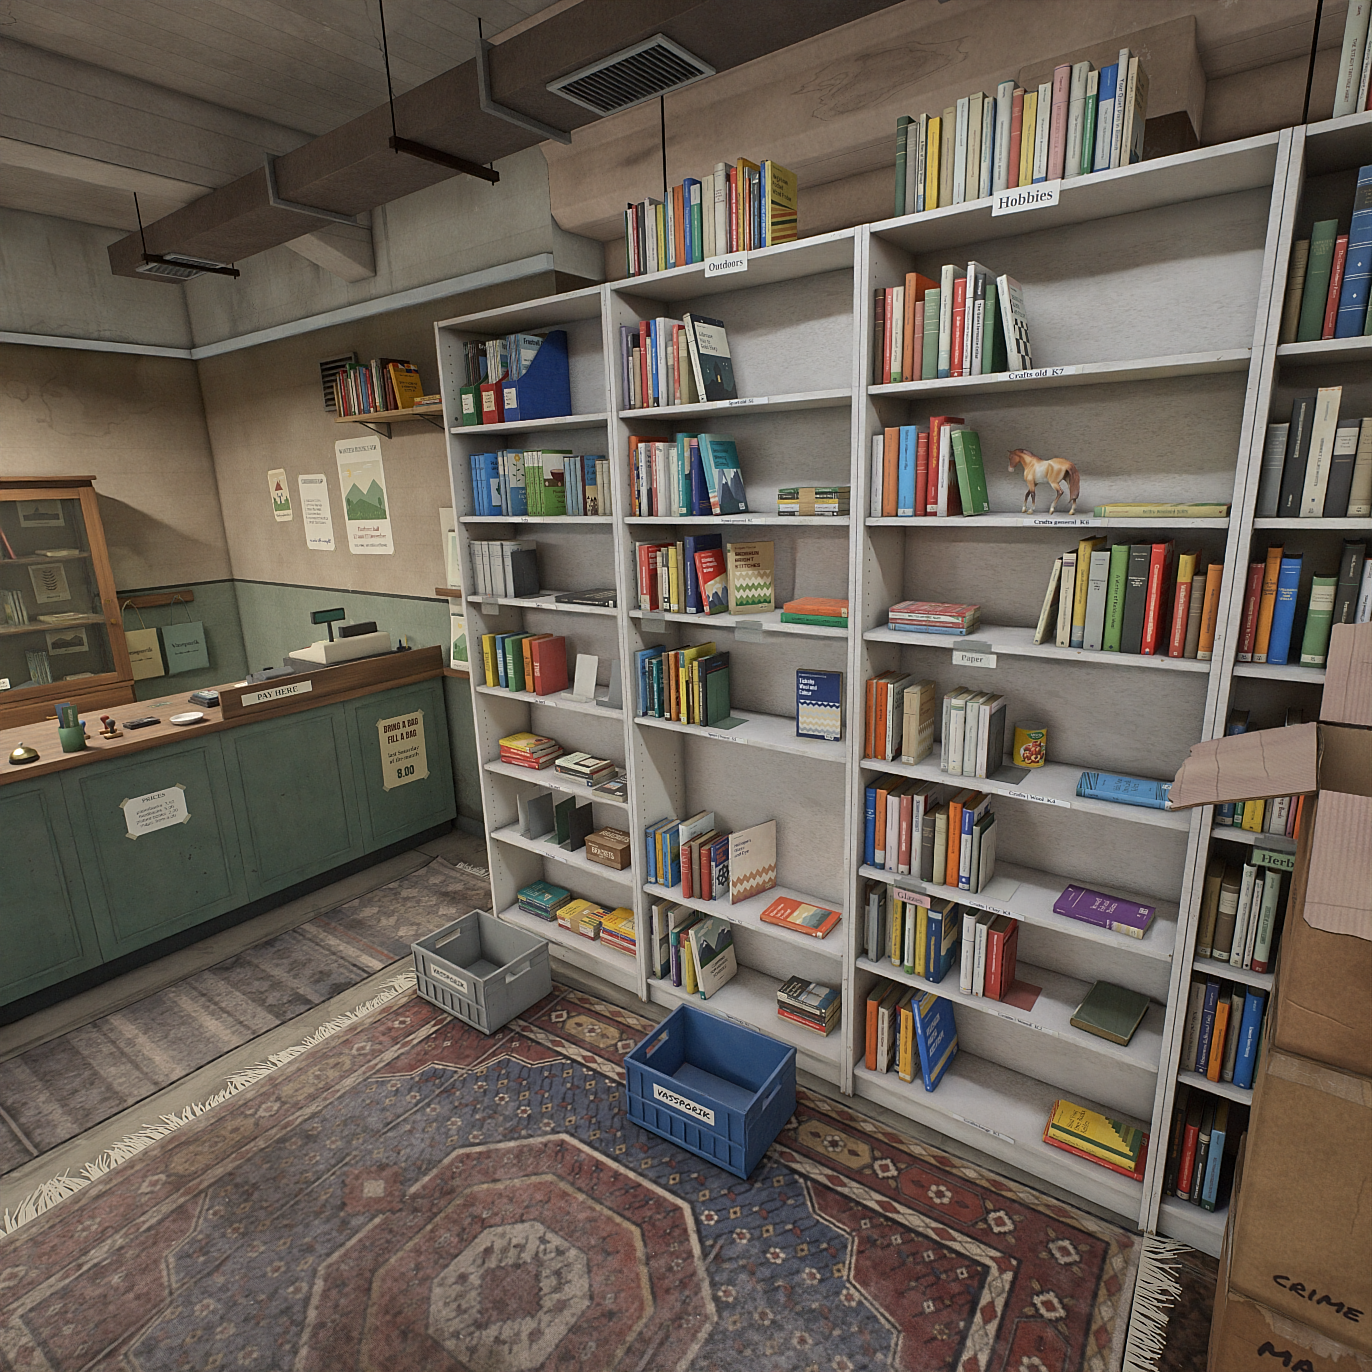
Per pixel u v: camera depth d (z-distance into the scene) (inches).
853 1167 85.94
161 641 201.20
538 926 127.58
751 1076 95.89
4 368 171.06
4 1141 93.16
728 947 112.36
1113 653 69.39
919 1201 81.69
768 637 101.37
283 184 116.22
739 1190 83.61
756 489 97.84
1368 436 57.00
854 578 81.02
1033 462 74.79
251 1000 117.56
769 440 95.37
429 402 138.56
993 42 84.14
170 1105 98.02
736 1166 84.89
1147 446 72.76
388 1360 68.39
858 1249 76.84
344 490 173.12
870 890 90.29
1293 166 55.07
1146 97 63.98
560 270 126.76
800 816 104.32
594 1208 82.10
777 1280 74.12
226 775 133.03
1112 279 71.64
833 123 95.64
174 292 194.25
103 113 115.70
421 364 149.40
